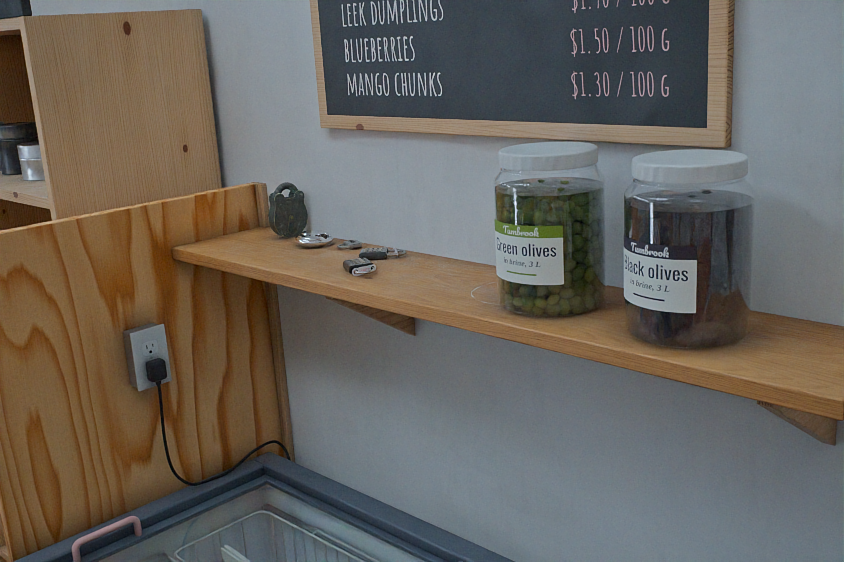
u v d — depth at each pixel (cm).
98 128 180.9
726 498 132.8
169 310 183.8
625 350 111.6
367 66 161.5
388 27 155.9
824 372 101.2
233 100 195.0
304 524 177.0
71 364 171.1
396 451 183.3
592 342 114.9
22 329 163.8
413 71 154.1
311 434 202.8
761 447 127.1
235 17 188.1
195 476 193.6
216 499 188.0
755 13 114.2
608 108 129.6
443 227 160.2
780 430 124.5
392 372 178.7
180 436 189.7
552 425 152.9
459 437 169.5
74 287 169.4
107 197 184.2
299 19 174.4
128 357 177.7
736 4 115.6
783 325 116.6
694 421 133.6
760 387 100.2
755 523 130.4
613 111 129.1
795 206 116.2
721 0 114.9
